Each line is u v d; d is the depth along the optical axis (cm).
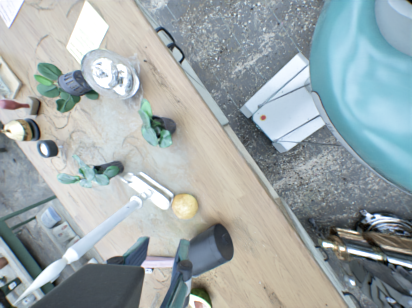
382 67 16.3
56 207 177.4
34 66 39.0
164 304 7.7
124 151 36.8
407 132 17.2
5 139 211.0
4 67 41.3
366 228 100.6
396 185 22.1
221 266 36.4
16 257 129.2
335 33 17.8
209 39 106.3
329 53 18.7
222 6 99.4
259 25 96.0
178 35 111.7
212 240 27.8
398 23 13.9
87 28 31.7
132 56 30.4
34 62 38.6
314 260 29.5
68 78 28.7
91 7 30.3
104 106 35.4
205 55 109.5
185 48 112.4
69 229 176.9
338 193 105.3
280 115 85.0
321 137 100.4
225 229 32.6
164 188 35.2
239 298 37.1
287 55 95.4
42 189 213.2
